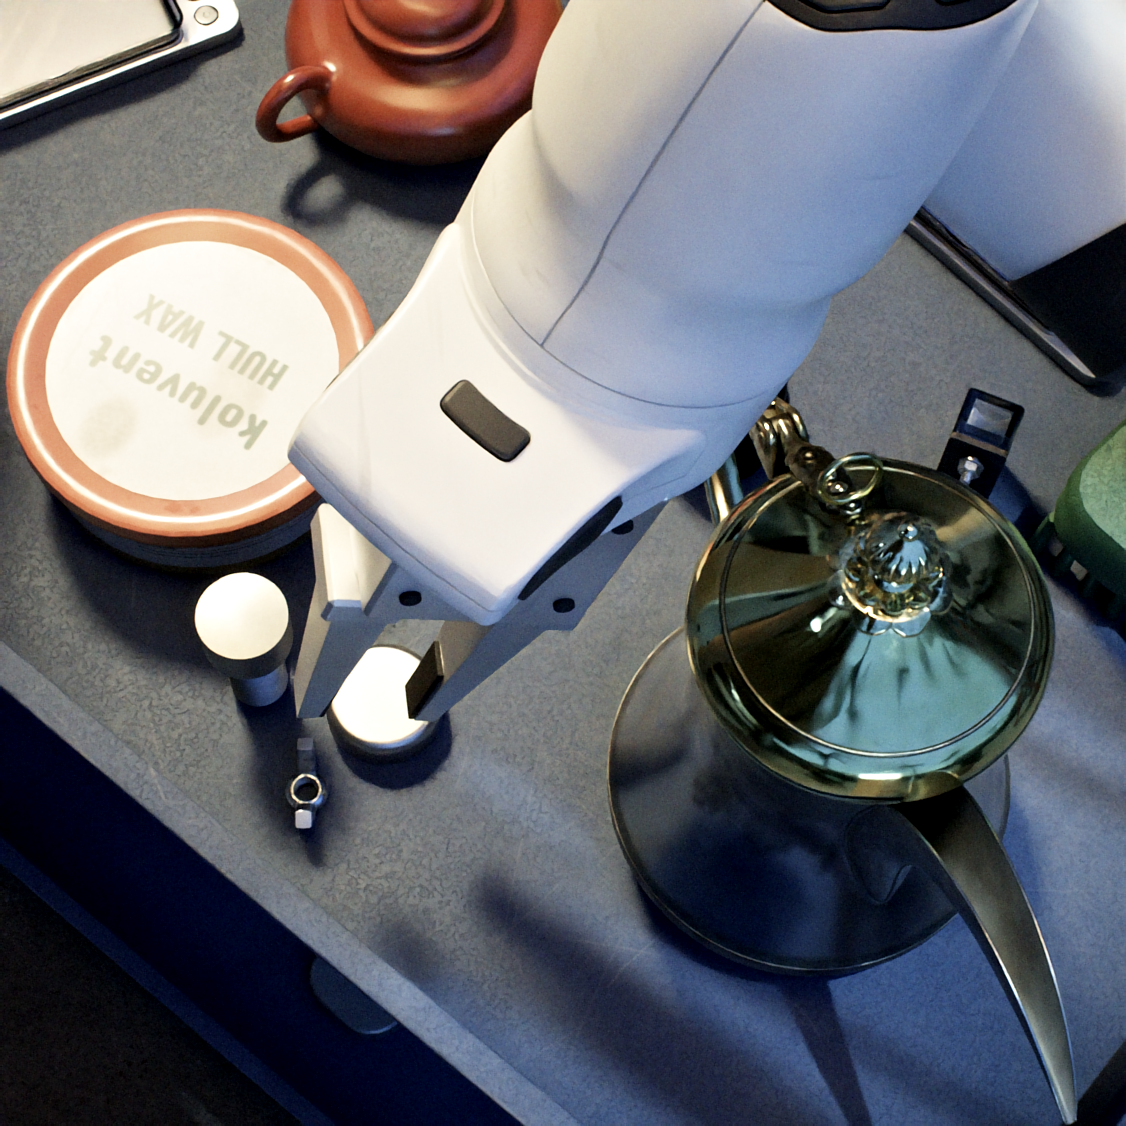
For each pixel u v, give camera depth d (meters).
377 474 0.546
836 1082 0.800
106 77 0.932
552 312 0.541
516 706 0.848
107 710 0.844
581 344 0.542
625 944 0.817
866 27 0.459
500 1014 0.807
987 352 0.903
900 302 0.910
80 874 1.458
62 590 0.861
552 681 0.851
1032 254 0.559
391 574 0.649
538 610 0.679
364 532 0.554
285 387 0.836
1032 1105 0.799
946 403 0.895
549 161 0.519
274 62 0.945
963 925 0.821
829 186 0.486
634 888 0.824
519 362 0.555
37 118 0.934
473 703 0.848
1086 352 0.569
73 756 1.485
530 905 0.821
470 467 0.549
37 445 0.825
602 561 0.658
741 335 0.537
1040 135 0.539
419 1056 1.420
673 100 0.481
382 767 0.838
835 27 0.459
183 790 0.834
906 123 0.476
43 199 0.920
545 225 0.534
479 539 0.545
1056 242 0.551
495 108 0.893
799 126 0.474
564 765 0.840
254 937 1.445
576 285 0.535
